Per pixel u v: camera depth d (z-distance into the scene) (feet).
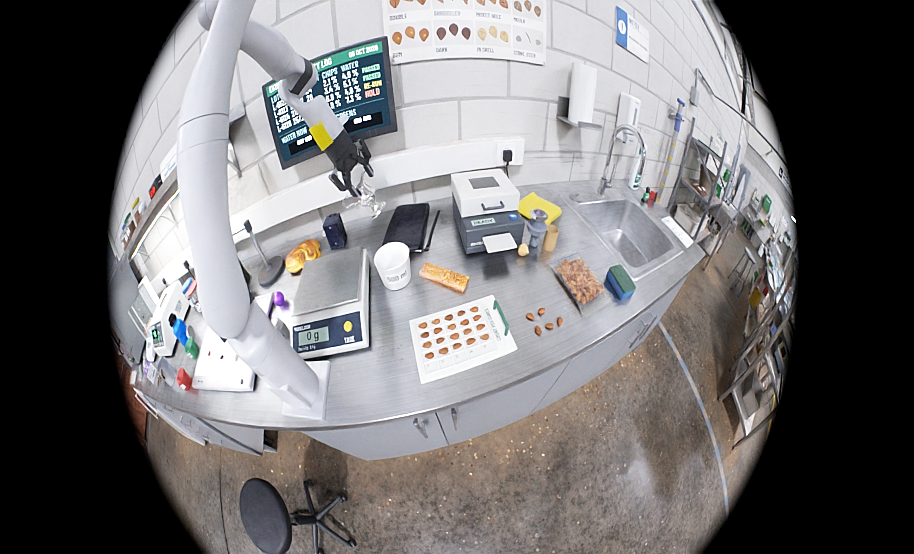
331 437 1.810
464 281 1.988
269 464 2.798
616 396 3.669
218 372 1.255
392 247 2.082
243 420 1.094
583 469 2.882
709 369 3.083
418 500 2.868
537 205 2.774
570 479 2.821
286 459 3.001
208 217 0.493
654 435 2.792
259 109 1.563
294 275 2.220
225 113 0.448
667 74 2.140
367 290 1.928
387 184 2.557
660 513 1.512
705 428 2.138
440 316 1.777
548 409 3.814
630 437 2.990
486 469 3.213
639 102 2.295
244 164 1.829
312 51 1.469
